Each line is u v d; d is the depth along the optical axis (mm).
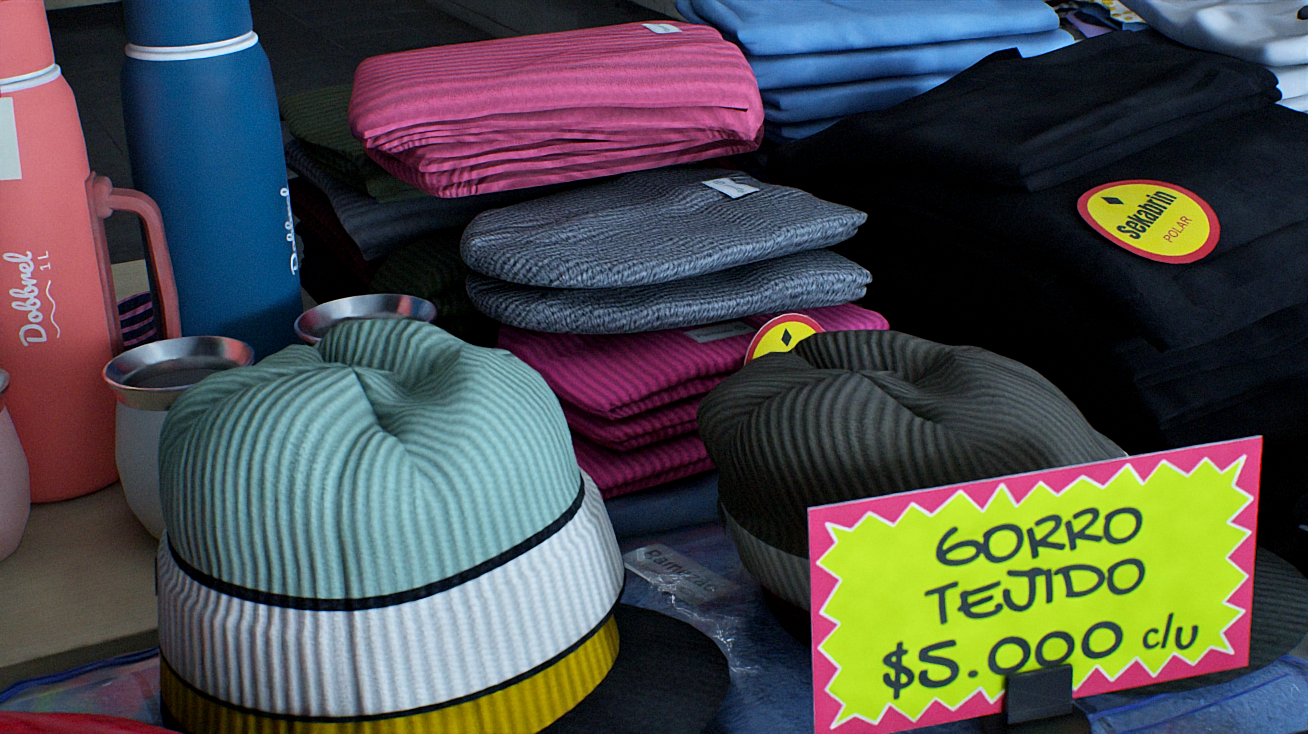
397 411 820
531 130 1222
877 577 774
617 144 1263
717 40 1307
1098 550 797
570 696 835
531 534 808
